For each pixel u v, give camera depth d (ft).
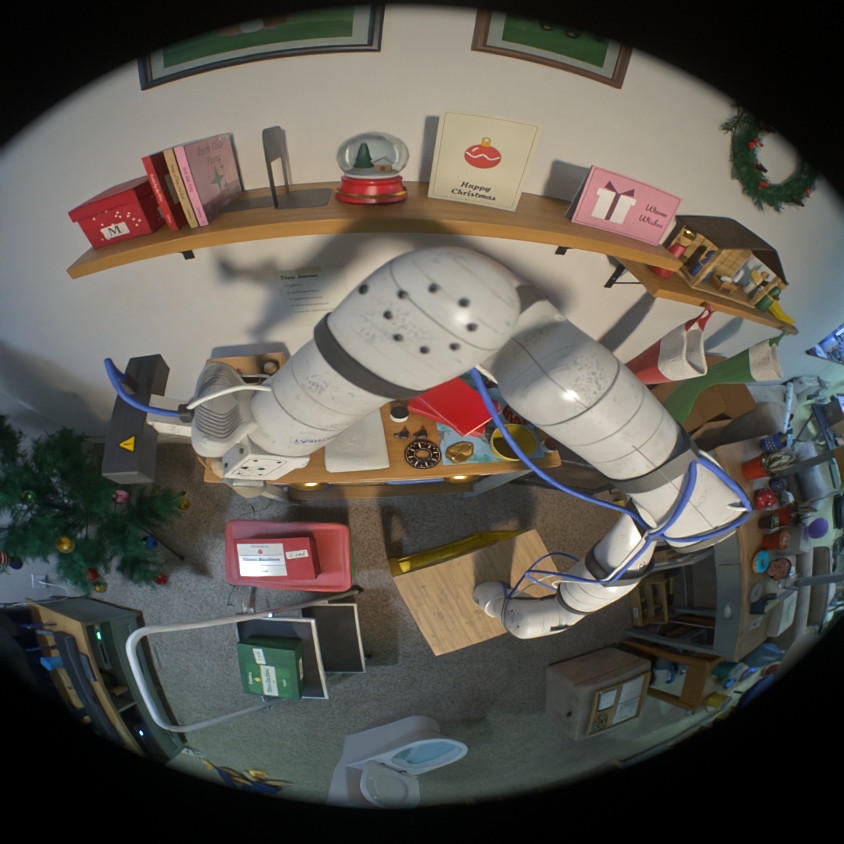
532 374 0.517
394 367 0.489
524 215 1.012
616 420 0.491
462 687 2.801
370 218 0.891
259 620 2.225
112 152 0.638
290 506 4.311
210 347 2.415
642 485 0.552
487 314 0.382
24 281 1.172
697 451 0.488
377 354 0.476
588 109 0.646
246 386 0.643
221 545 3.885
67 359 2.178
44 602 1.816
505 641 3.271
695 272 1.396
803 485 1.962
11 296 1.229
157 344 2.258
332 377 0.559
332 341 0.491
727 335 2.497
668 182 0.979
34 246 0.960
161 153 0.557
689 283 1.351
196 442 0.603
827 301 1.483
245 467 0.829
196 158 0.625
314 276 1.819
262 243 1.509
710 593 2.885
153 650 2.649
